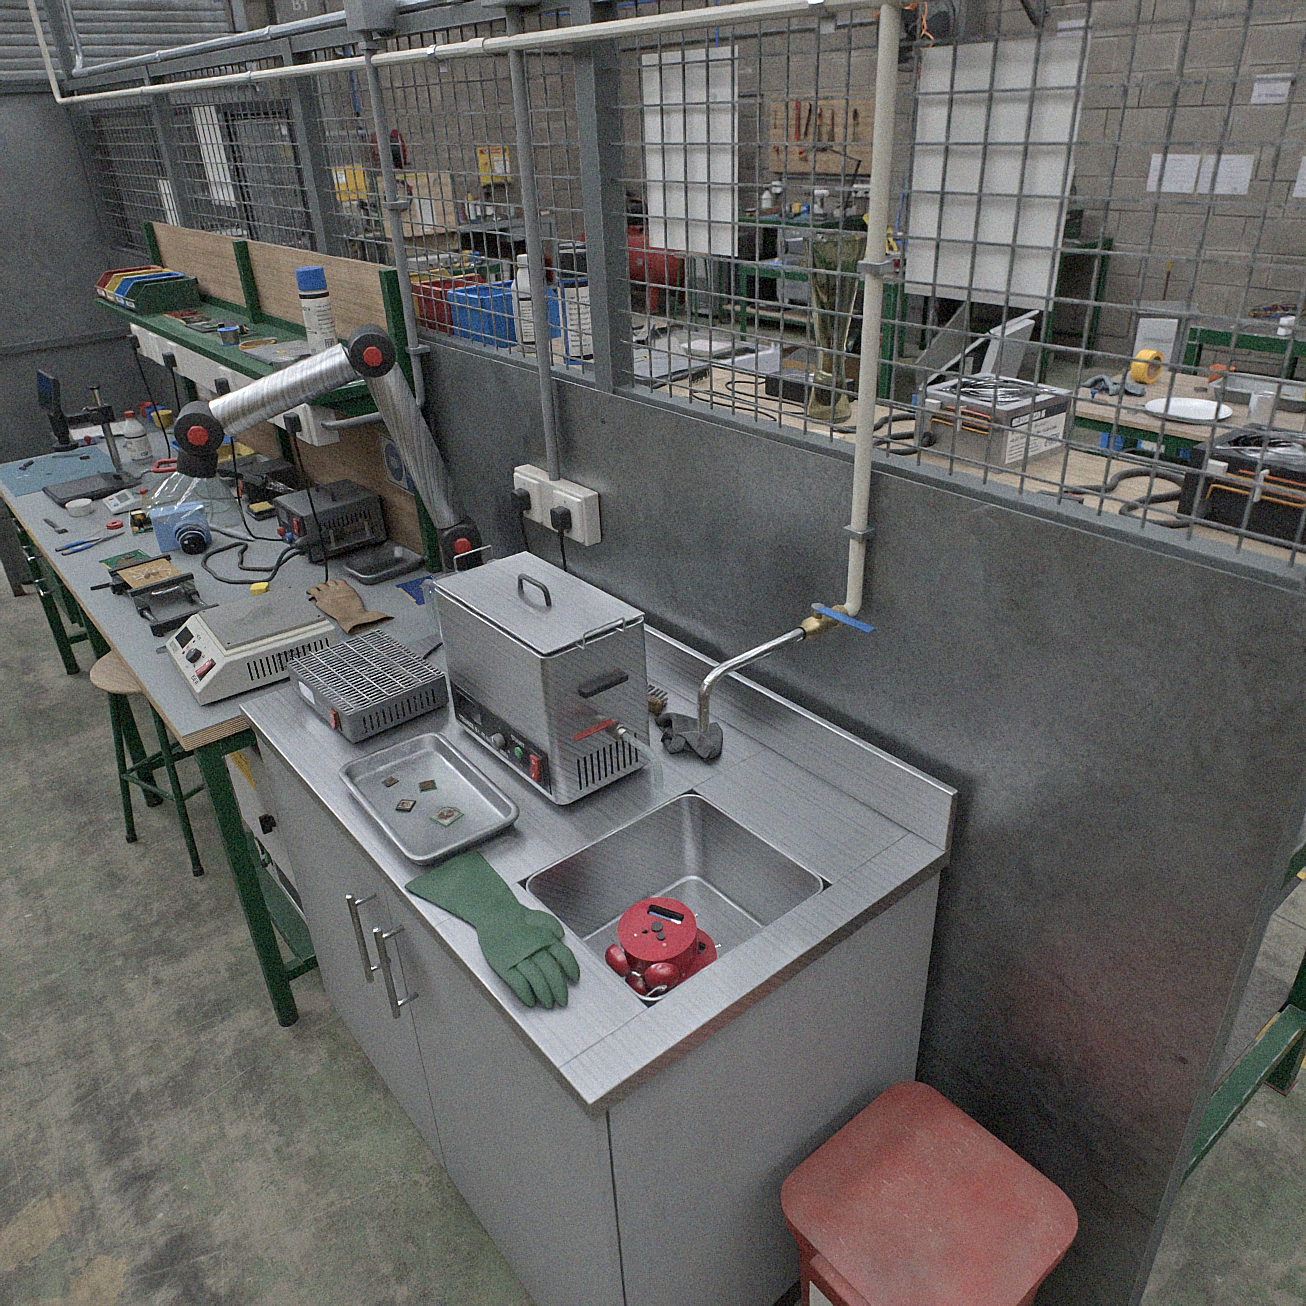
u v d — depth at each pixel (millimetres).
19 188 3927
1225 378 977
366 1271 1769
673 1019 1169
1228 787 1081
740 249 9113
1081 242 6543
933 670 1357
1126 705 1145
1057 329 7180
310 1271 1773
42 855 2821
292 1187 1914
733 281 1453
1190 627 1056
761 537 1542
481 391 2076
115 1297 1748
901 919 1414
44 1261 1809
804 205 8464
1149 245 992
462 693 1654
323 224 2431
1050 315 6563
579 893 1474
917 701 1399
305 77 2295
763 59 8483
